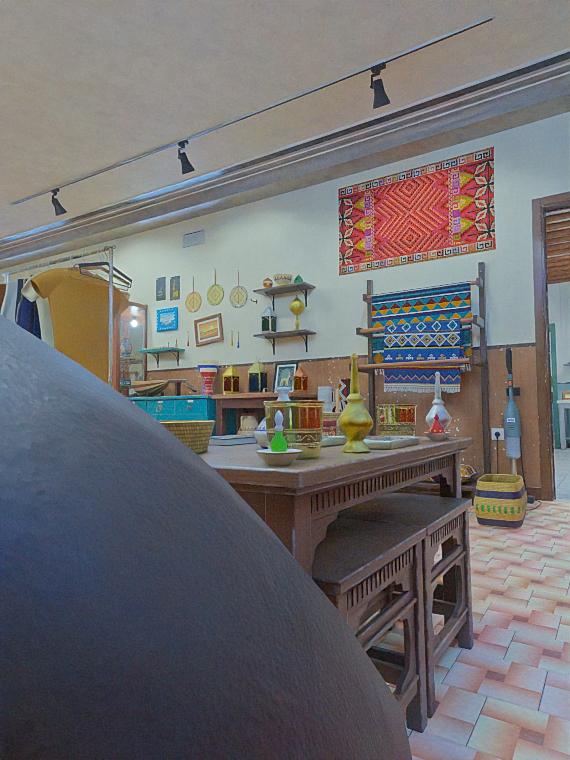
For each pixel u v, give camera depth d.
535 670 1.275
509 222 3.852
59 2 2.899
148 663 0.080
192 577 0.099
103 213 5.759
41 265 3.572
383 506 1.318
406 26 3.077
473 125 3.823
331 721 0.113
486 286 3.916
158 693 0.079
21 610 0.072
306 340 4.722
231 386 4.713
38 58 3.338
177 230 5.653
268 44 3.205
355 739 0.120
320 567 0.804
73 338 3.221
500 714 1.094
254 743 0.089
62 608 0.075
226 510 0.123
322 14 2.977
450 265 4.065
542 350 3.685
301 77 3.511
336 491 0.836
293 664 0.110
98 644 0.076
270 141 4.311
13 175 4.923
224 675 0.091
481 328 3.872
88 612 0.078
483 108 3.759
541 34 3.171
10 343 0.117
